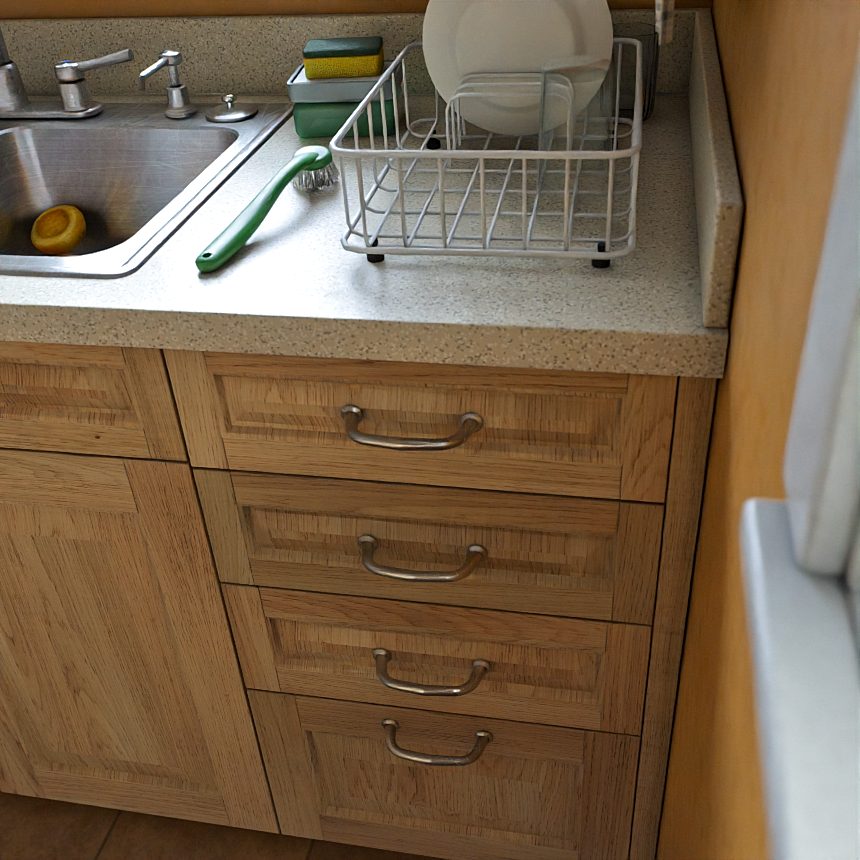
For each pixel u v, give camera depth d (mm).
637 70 938
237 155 1121
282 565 1012
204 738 1218
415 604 1007
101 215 1315
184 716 1208
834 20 408
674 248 859
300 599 1036
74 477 997
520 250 815
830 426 293
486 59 997
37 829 1450
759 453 542
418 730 1125
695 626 865
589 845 1189
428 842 1252
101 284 863
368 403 875
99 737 1262
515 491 902
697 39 1090
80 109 1275
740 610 578
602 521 897
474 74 1006
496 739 1107
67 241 1276
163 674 1164
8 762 1338
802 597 319
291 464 930
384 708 1114
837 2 404
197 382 895
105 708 1222
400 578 925
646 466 852
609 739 1069
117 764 1297
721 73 978
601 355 758
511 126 1052
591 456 861
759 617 315
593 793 1129
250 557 1015
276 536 991
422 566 981
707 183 794
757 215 620
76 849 1420
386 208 972
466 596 986
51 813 1472
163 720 1213
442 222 810
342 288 830
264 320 800
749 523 352
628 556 915
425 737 1130
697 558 889
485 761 1143
